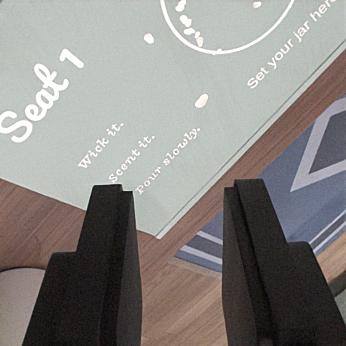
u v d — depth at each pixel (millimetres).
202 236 1981
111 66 269
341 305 2640
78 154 300
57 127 281
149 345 2421
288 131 366
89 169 311
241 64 303
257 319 58
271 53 306
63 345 54
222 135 337
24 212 317
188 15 266
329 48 322
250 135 348
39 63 251
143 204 352
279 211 2080
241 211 80
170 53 278
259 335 57
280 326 55
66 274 77
